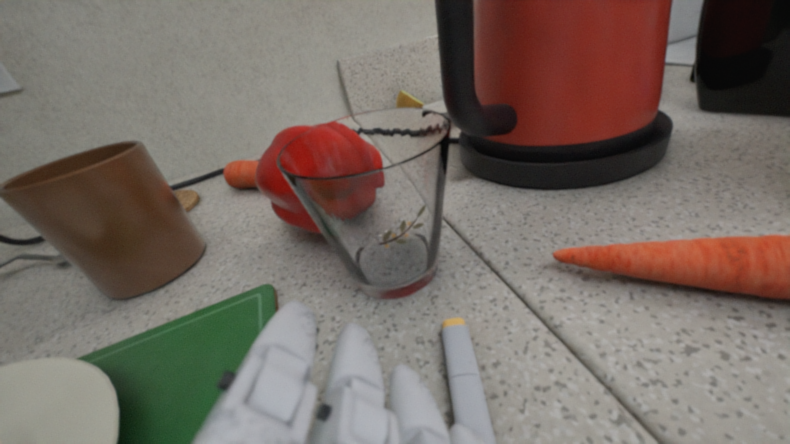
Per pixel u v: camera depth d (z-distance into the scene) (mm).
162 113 440
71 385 150
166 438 137
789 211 186
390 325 172
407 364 151
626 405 123
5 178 417
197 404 148
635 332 143
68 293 262
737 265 137
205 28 413
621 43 206
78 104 407
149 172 228
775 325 134
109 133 431
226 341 177
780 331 131
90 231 205
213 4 404
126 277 227
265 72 457
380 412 67
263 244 268
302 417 54
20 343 220
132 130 438
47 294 267
